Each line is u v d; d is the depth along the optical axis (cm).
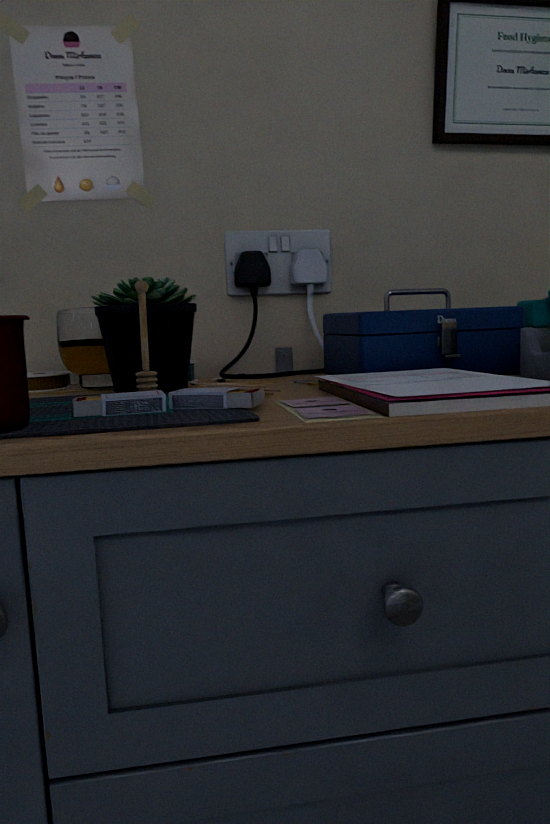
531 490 50.0
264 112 86.9
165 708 47.4
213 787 48.9
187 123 85.5
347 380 61.3
